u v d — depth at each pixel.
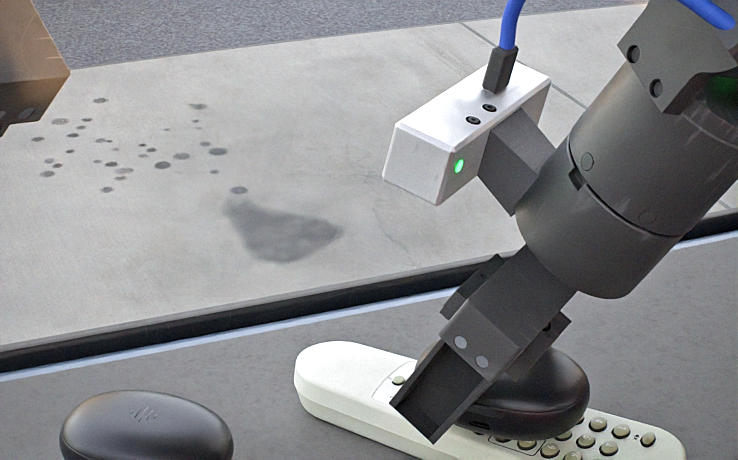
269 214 2.684
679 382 0.638
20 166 2.855
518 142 0.510
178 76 3.348
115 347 0.663
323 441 0.590
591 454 0.548
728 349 0.665
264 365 0.642
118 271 2.462
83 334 0.657
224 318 0.682
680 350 0.664
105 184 2.787
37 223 2.622
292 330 0.671
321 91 3.280
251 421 0.601
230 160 2.909
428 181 0.489
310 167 2.888
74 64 3.411
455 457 0.562
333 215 2.690
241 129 3.060
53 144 2.962
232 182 2.811
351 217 2.684
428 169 0.487
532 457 0.546
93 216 2.655
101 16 3.758
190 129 3.053
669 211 0.470
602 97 0.478
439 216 2.699
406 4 3.912
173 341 0.668
